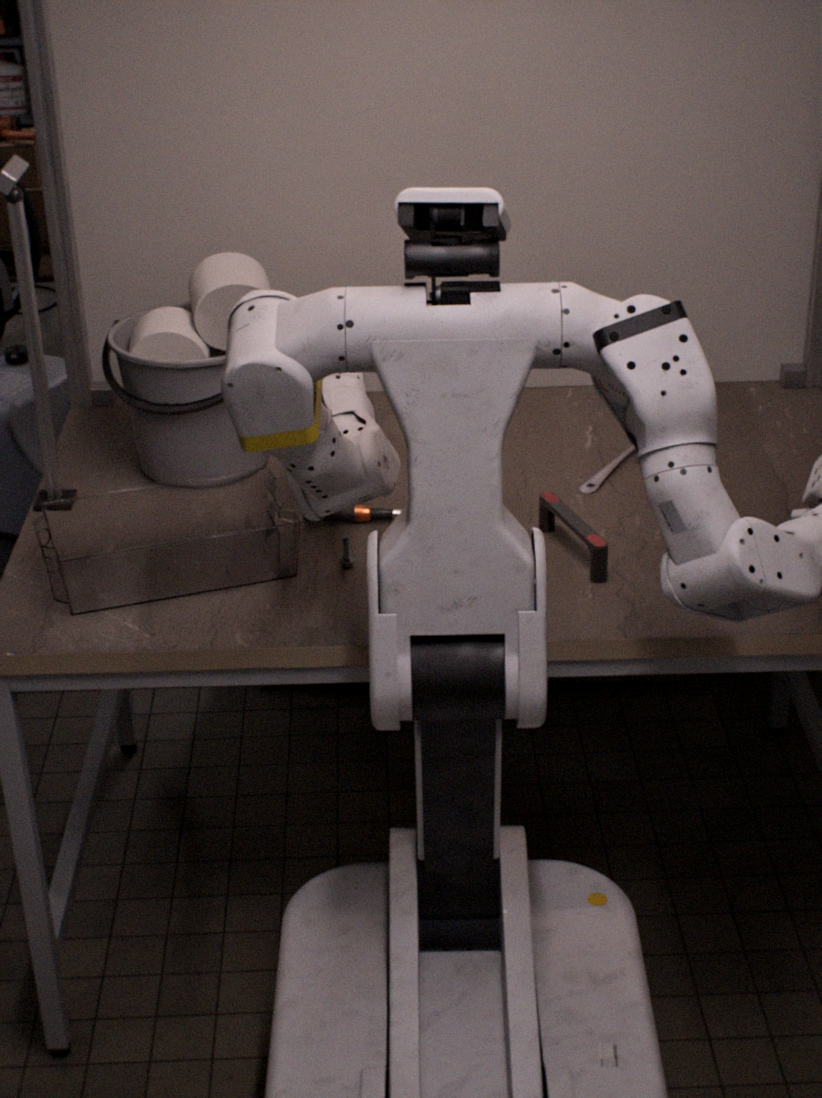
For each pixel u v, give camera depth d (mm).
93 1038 2739
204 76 2838
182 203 2942
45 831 3225
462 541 2022
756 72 2845
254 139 2890
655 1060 2171
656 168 2921
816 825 3182
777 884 3035
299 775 3365
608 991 2280
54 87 2816
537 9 2792
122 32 2802
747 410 2998
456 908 2355
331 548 2577
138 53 2819
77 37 2805
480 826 2265
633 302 1911
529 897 2307
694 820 3205
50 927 2589
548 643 2326
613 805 3252
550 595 2433
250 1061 2686
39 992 2634
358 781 3342
